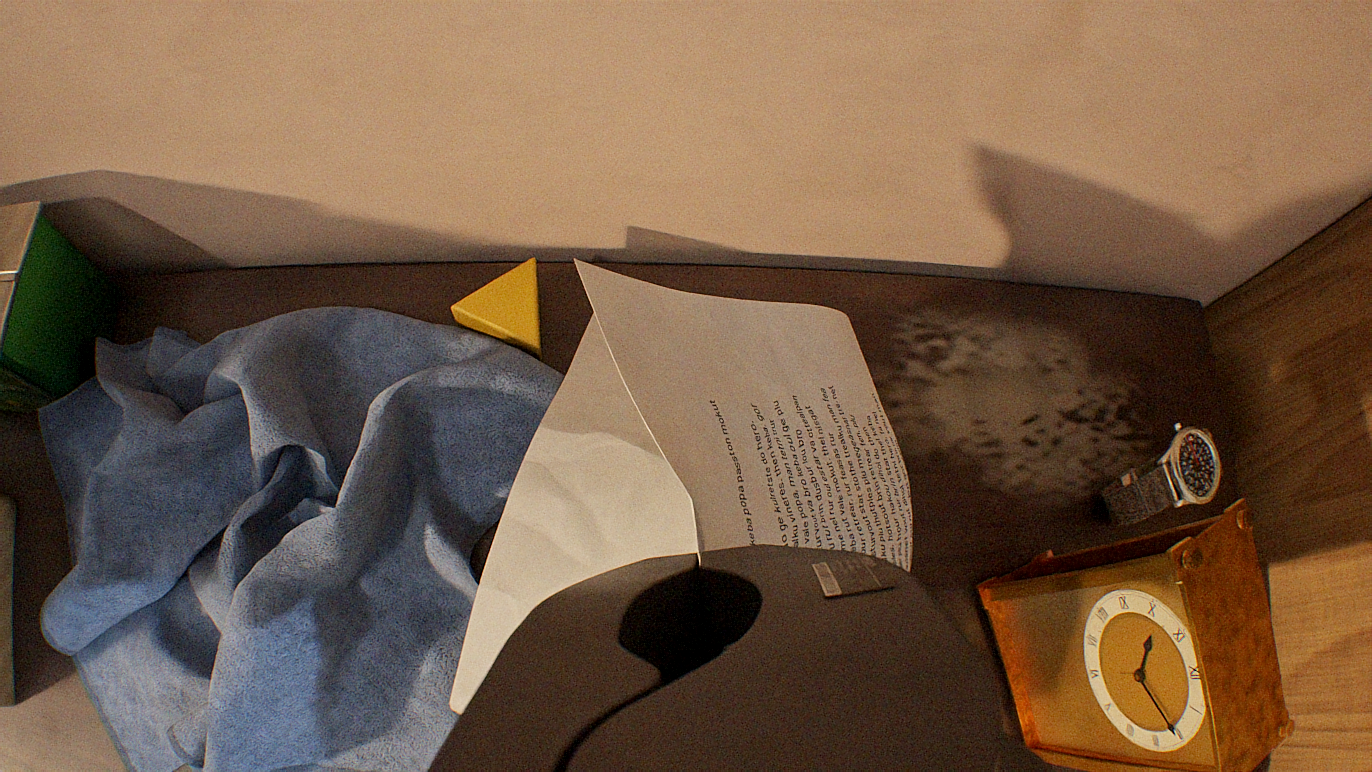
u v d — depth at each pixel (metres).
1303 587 0.315
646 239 0.345
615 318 0.186
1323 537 0.304
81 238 0.286
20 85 0.175
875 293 0.352
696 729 0.073
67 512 0.262
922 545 0.316
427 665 0.269
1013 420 0.339
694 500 0.177
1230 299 0.398
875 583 0.104
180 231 0.297
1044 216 0.324
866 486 0.240
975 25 0.206
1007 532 0.323
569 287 0.332
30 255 0.217
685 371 0.203
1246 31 0.182
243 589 0.229
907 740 0.064
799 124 0.262
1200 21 0.184
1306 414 0.327
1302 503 0.326
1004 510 0.326
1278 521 0.346
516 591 0.241
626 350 0.183
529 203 0.309
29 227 0.214
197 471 0.271
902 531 0.244
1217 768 0.166
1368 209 0.266
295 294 0.315
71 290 0.253
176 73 0.198
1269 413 0.361
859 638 0.088
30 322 0.222
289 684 0.235
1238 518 0.191
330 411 0.293
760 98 0.248
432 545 0.269
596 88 0.240
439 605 0.280
